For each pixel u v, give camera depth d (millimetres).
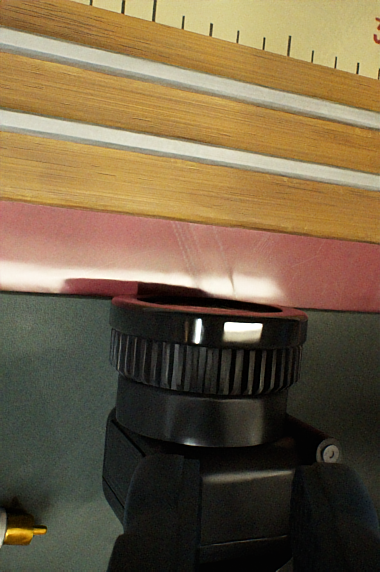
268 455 170
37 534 197
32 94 179
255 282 233
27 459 201
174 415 164
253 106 209
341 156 225
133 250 212
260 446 171
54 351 202
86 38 184
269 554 174
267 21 208
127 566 94
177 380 160
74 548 210
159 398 166
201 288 224
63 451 206
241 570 168
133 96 191
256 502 167
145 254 214
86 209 194
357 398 255
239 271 230
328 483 119
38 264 200
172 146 192
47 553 207
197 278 223
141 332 164
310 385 245
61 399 204
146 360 165
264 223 214
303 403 244
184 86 193
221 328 158
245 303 205
